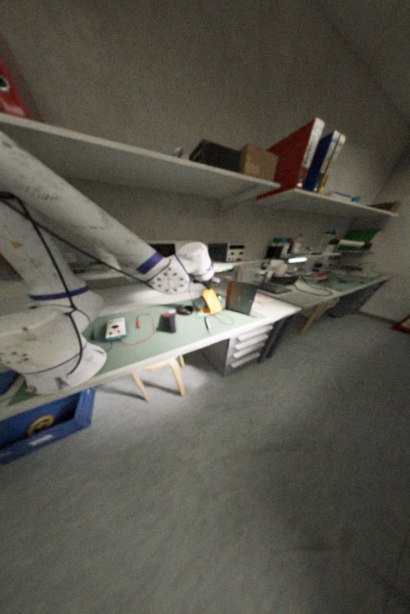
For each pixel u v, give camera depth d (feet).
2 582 1.590
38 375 1.162
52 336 1.106
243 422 2.978
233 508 2.014
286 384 3.762
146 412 3.179
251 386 3.722
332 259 7.071
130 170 1.782
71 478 2.293
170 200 2.645
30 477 2.309
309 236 5.192
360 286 4.214
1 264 1.999
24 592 1.543
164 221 2.796
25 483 2.251
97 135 1.875
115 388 3.720
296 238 4.607
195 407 3.263
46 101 1.594
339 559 1.681
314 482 2.222
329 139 2.439
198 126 2.258
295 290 3.945
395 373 4.030
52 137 1.221
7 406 1.183
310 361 4.476
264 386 3.717
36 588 1.560
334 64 2.607
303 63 2.403
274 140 2.869
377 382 3.780
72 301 1.406
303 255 4.226
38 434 2.387
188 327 2.262
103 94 1.728
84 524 1.914
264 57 2.160
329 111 3.035
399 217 5.410
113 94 1.758
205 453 2.545
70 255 2.258
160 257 1.122
